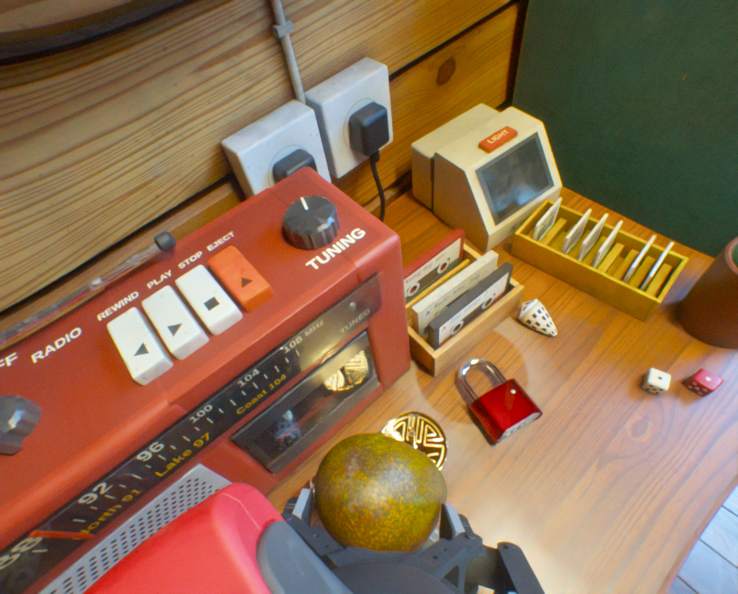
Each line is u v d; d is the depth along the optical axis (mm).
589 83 521
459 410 392
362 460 248
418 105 520
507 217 473
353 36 404
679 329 408
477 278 408
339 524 237
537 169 478
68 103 288
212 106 352
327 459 259
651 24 450
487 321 407
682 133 481
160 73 313
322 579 88
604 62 495
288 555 83
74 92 287
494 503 345
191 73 327
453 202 491
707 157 479
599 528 326
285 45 356
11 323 348
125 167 333
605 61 493
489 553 212
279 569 77
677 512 327
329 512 242
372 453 251
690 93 458
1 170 287
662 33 448
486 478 356
